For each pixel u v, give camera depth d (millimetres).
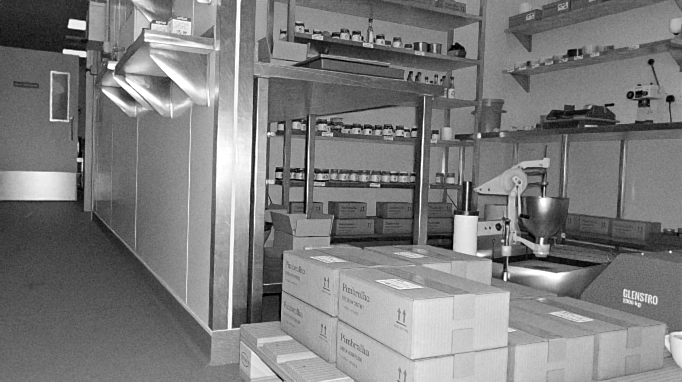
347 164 4227
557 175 4568
